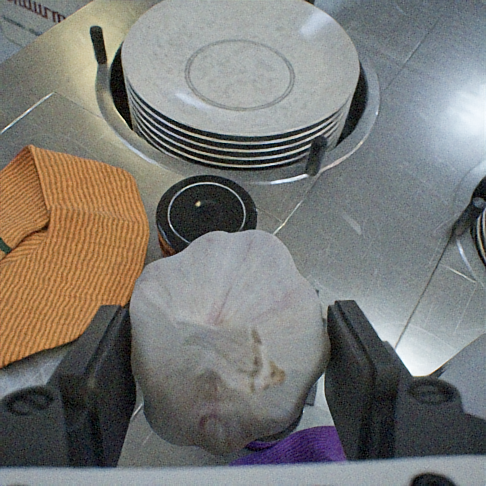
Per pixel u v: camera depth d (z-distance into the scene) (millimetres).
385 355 100
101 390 100
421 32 591
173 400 114
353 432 106
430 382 95
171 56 525
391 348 120
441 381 94
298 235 420
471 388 249
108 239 393
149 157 451
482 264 414
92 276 382
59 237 386
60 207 379
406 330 381
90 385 96
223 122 475
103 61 513
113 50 528
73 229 384
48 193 407
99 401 98
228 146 467
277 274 121
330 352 127
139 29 512
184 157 496
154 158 451
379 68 545
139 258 391
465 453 73
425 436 78
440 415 83
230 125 472
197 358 104
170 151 495
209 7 557
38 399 90
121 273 384
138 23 512
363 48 563
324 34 539
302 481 59
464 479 58
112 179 426
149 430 329
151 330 115
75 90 495
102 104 483
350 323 116
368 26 588
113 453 108
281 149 488
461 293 401
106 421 103
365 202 443
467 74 554
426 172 468
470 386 250
